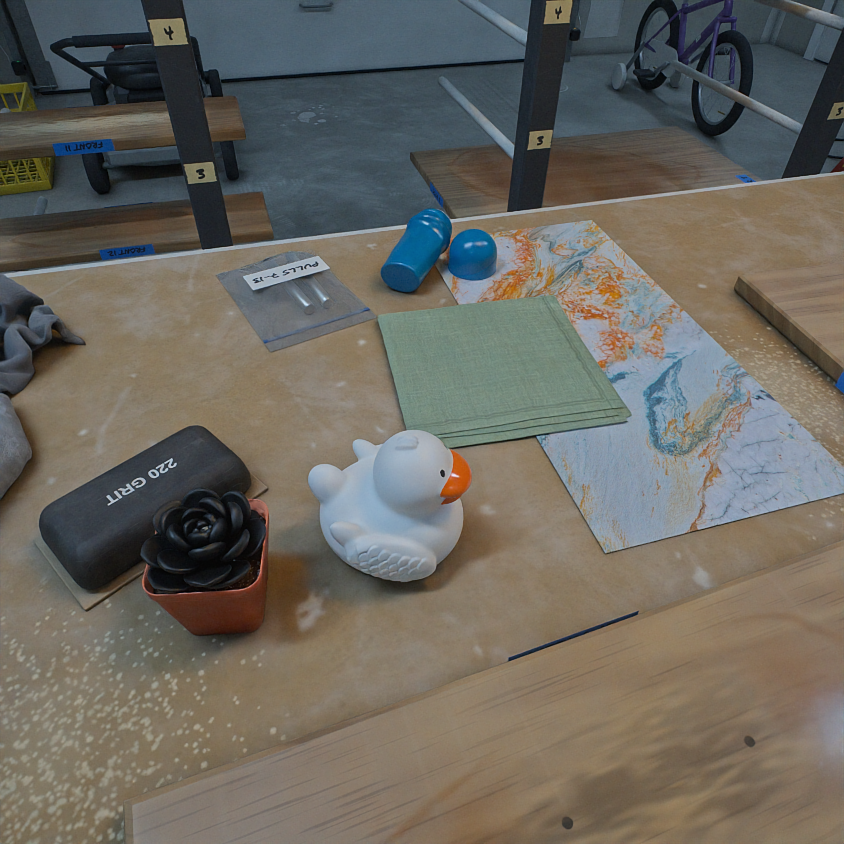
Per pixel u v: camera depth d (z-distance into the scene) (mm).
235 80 3356
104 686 329
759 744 296
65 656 340
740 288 597
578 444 458
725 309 587
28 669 335
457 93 1139
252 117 2995
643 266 639
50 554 382
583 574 382
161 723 316
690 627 338
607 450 454
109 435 458
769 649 330
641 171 1226
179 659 340
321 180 2512
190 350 530
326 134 2858
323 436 461
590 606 366
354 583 375
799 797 280
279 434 462
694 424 475
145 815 271
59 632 350
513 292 599
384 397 492
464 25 3486
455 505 371
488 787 281
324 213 2311
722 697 311
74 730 313
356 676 335
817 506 422
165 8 663
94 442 453
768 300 567
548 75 822
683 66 1285
